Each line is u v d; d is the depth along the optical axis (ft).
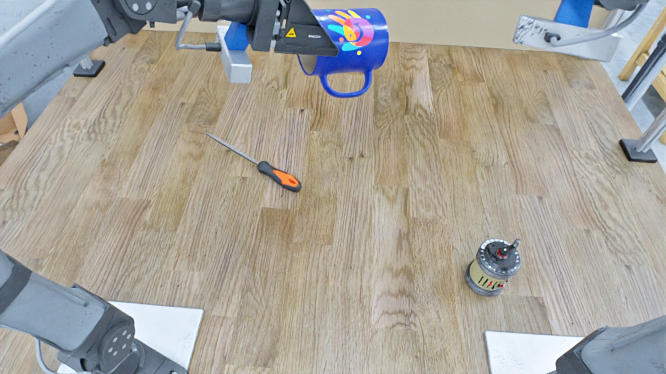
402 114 3.037
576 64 3.481
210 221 2.417
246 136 2.870
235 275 2.200
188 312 2.032
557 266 2.256
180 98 3.123
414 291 2.155
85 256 2.258
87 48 1.033
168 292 2.133
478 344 1.984
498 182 2.635
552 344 1.951
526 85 3.282
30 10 0.901
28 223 2.389
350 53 1.641
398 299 2.126
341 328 2.027
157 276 2.189
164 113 3.013
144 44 3.585
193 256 2.269
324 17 1.586
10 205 2.469
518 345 1.948
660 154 6.588
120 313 1.559
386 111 3.056
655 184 2.641
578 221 2.449
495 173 2.683
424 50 3.573
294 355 1.942
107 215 2.434
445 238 2.364
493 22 3.429
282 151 2.783
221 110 3.040
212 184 2.594
